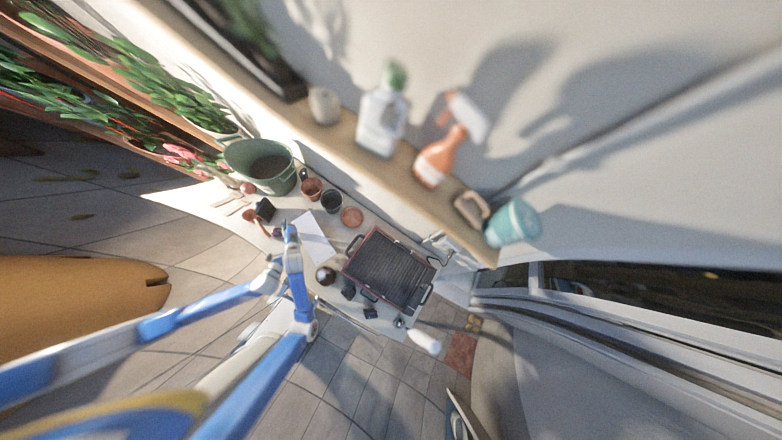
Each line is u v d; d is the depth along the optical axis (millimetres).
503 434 1271
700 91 216
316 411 1122
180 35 340
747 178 268
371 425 1190
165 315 483
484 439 1212
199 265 1196
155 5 346
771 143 246
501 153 329
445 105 310
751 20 204
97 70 834
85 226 1189
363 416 1186
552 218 379
